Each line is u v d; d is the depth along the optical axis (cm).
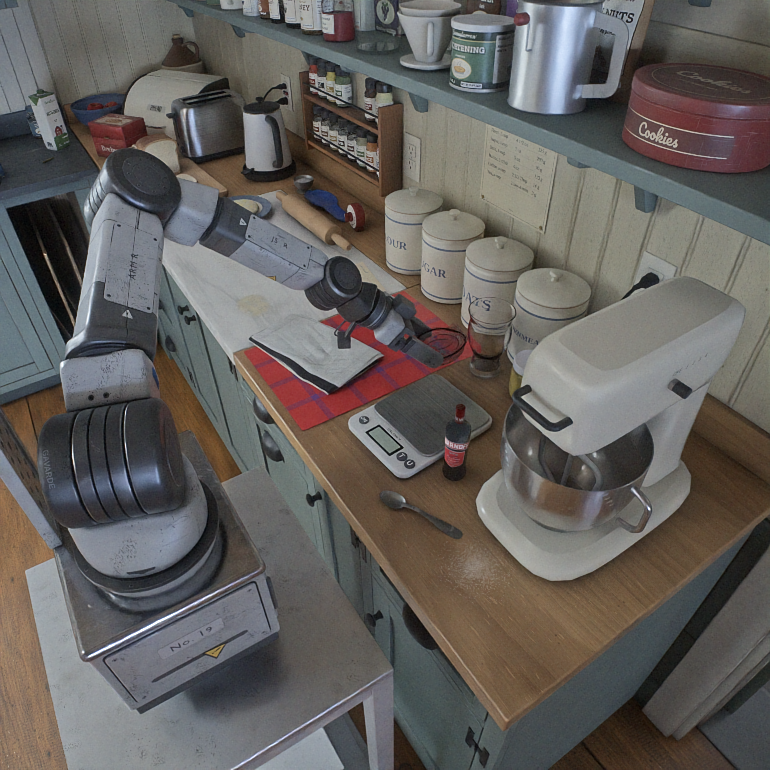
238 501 102.1
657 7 84.7
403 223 138.7
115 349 60.0
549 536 86.1
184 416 241.4
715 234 90.8
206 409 222.8
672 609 102.7
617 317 73.7
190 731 74.2
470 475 99.8
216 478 75.5
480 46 88.6
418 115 143.6
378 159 156.5
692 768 142.7
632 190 100.8
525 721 84.2
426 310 136.2
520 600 82.6
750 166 67.9
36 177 202.8
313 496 120.4
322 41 124.0
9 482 59.1
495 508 90.2
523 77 82.9
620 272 109.8
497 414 110.7
